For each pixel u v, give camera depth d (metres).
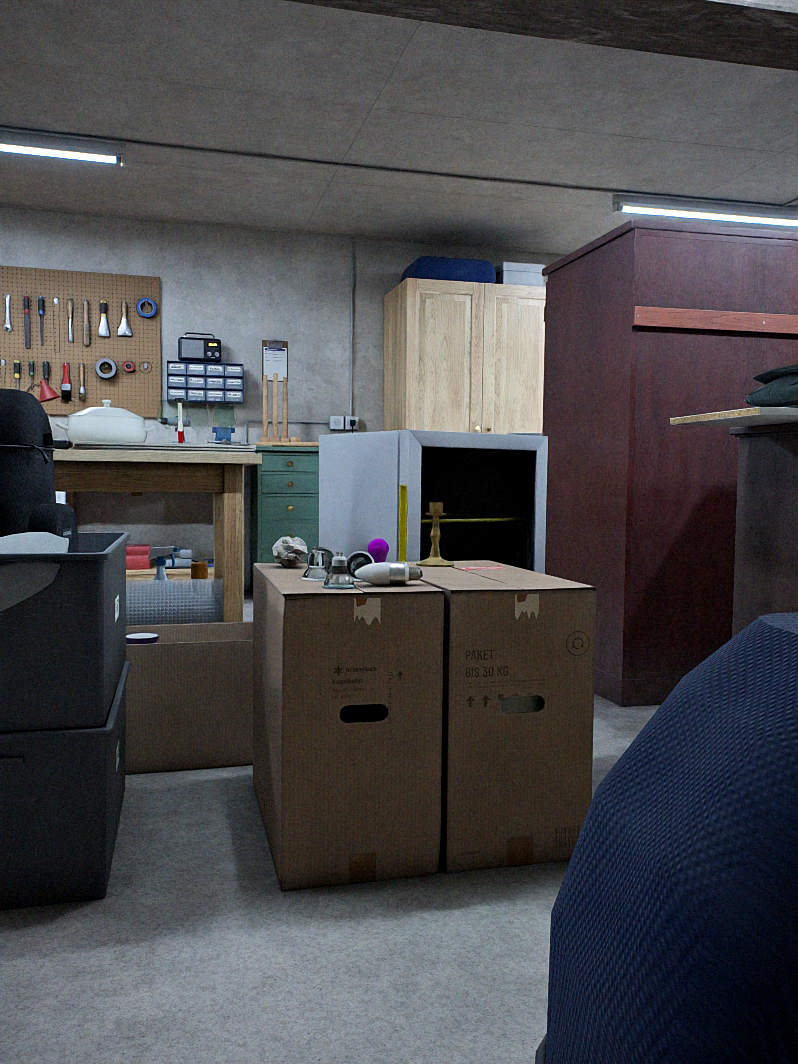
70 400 5.543
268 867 1.710
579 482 3.236
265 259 5.801
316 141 4.269
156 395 5.666
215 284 5.734
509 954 1.409
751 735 0.254
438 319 5.513
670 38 2.732
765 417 1.960
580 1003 0.282
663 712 0.307
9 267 5.412
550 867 1.724
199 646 2.255
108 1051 1.170
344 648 1.609
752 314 2.962
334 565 1.668
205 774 2.238
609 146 4.301
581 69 3.513
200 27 3.227
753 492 2.271
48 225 5.472
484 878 1.673
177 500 5.762
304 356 5.904
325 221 5.572
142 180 4.868
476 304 5.566
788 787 0.233
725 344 2.960
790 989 0.221
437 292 5.502
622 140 4.226
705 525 2.987
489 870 1.707
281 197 5.114
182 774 2.238
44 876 1.552
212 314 5.741
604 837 0.300
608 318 3.023
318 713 1.606
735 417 1.965
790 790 0.233
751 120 4.000
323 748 1.613
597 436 3.101
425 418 5.533
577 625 1.726
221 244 5.728
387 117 3.980
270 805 1.771
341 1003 1.275
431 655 1.649
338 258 5.918
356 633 1.613
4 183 4.972
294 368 5.893
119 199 5.206
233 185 4.921
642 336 2.885
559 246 6.105
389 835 1.652
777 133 4.147
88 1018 1.239
